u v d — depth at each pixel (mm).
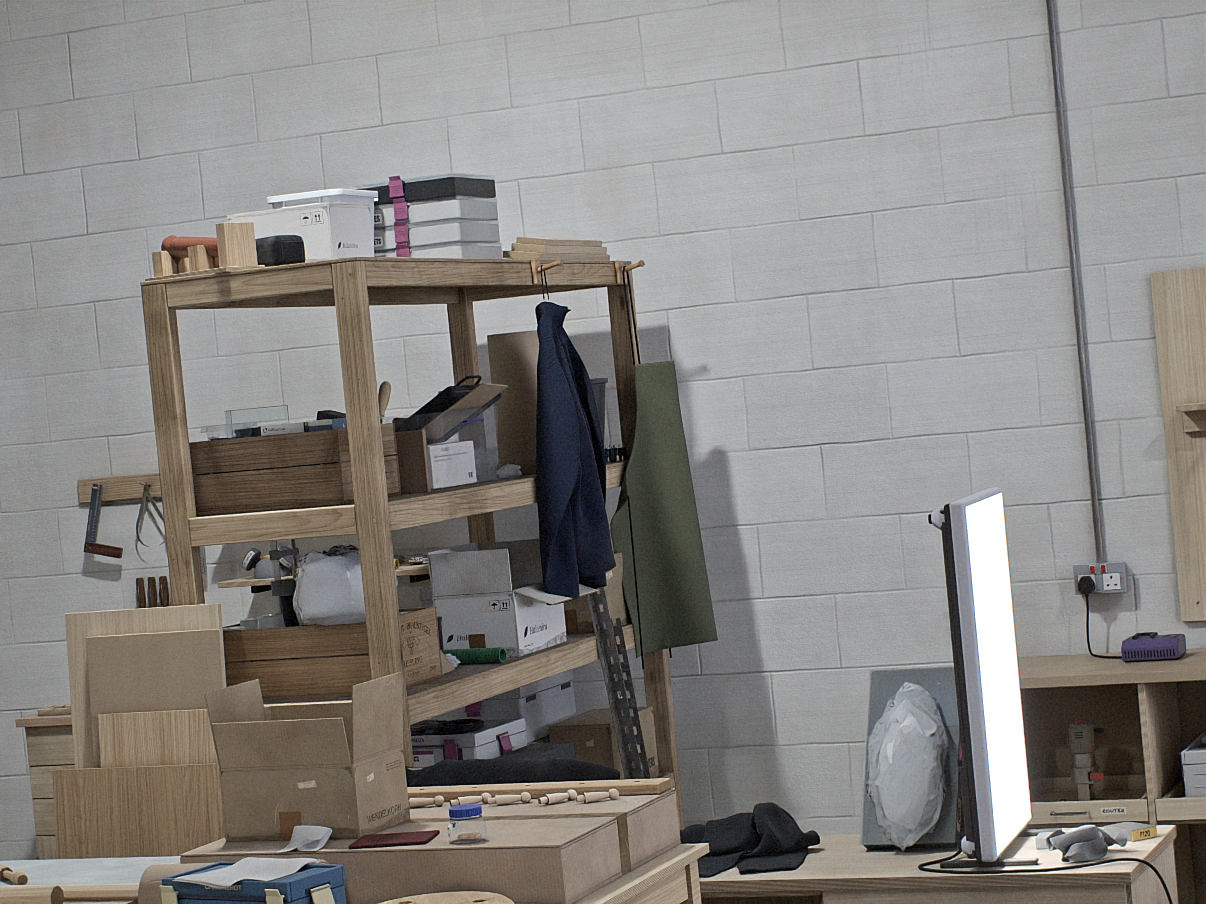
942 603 8099
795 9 8159
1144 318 7827
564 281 7687
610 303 8161
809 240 8185
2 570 9321
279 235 6761
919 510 8108
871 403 8144
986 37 7949
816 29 8139
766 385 8263
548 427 7367
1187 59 7739
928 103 8025
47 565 9253
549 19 8455
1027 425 7972
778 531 8276
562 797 5462
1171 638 7609
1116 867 5698
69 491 9203
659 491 8035
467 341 8343
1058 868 5724
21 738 9333
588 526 7430
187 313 8993
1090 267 7876
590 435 7524
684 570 8026
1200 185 7746
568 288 8210
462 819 5075
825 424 8201
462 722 7540
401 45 8647
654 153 8353
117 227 9073
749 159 8240
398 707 5414
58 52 9117
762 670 8322
